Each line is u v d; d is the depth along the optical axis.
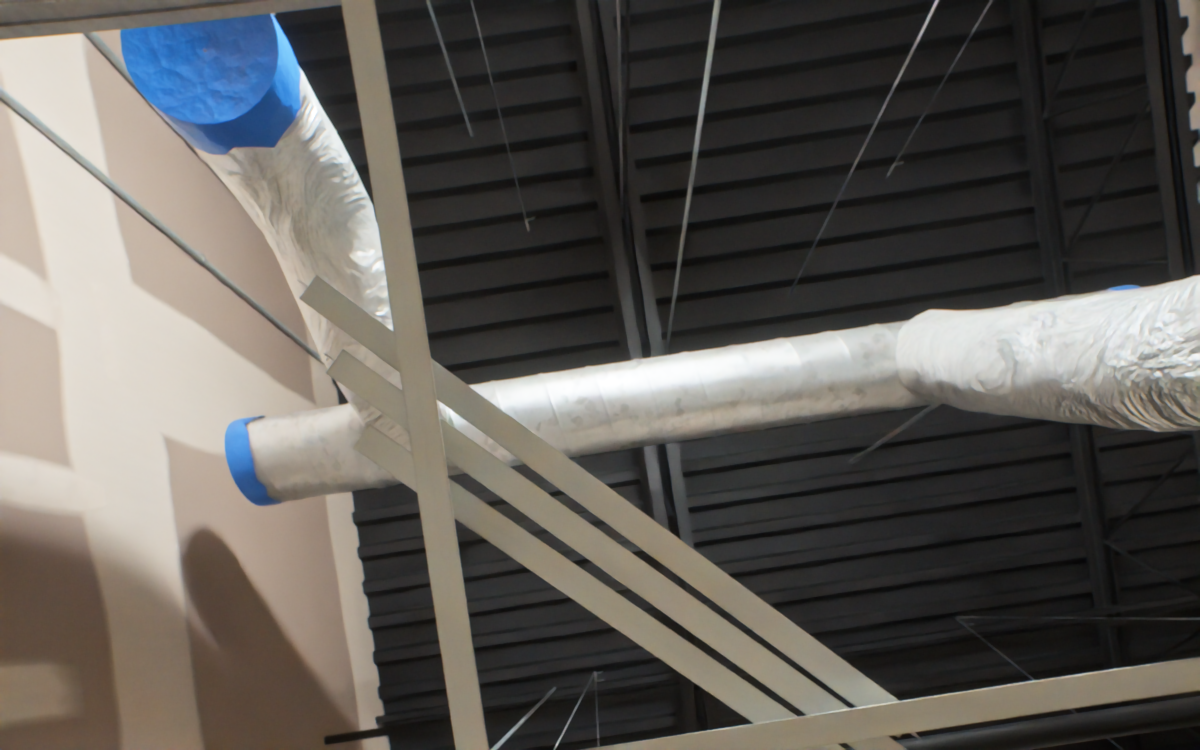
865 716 0.484
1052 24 2.863
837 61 2.855
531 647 2.871
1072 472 2.871
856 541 2.871
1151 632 2.871
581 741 2.850
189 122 0.863
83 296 1.498
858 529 2.871
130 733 1.435
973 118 2.871
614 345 2.864
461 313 2.871
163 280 1.789
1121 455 2.871
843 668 0.518
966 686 2.871
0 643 1.179
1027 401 1.109
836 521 2.833
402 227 0.484
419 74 2.833
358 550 2.833
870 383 1.530
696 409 1.531
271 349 2.332
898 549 2.841
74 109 1.580
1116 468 2.865
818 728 0.484
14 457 1.263
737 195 2.871
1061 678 0.484
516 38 2.855
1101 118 2.833
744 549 2.871
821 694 0.518
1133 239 2.871
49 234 1.437
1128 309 0.889
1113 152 2.833
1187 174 2.243
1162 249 2.833
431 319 2.871
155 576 1.581
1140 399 0.868
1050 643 2.871
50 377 1.374
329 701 2.376
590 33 2.243
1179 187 2.255
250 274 2.265
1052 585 2.852
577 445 1.568
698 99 2.871
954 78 2.856
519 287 2.853
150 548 1.578
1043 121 2.816
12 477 1.251
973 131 2.871
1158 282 2.871
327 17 2.833
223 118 0.863
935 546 2.867
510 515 2.871
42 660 1.254
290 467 1.526
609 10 2.243
